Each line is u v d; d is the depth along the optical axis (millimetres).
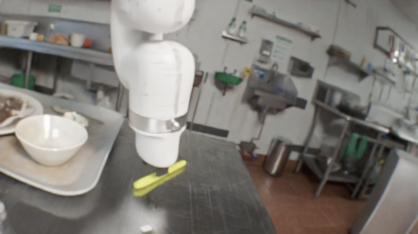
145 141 328
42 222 205
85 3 2312
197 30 2492
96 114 557
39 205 228
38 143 335
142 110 299
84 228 228
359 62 2690
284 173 2810
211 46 2544
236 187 420
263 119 2521
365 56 2674
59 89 2530
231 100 2703
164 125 306
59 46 1670
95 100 2595
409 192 1148
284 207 2050
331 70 2693
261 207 371
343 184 2804
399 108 2924
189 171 438
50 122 364
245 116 2760
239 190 412
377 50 2663
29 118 330
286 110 2777
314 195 2378
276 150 2631
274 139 2684
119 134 507
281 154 2607
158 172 352
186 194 363
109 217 263
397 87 2829
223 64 2600
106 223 251
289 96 2511
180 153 501
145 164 379
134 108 305
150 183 360
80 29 2362
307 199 2267
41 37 1900
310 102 2769
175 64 284
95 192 300
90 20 2370
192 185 393
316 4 2478
